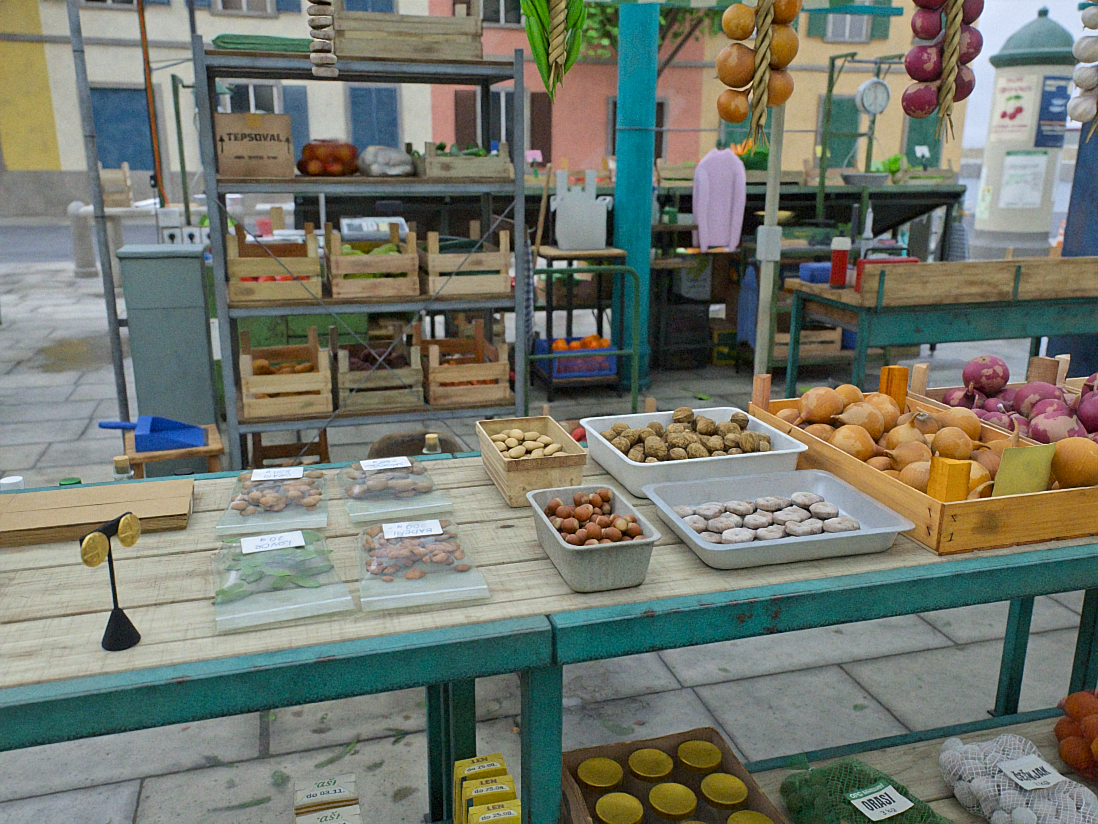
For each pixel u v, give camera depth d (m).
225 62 2.889
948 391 1.722
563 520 1.124
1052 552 1.187
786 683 2.585
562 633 0.996
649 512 1.305
